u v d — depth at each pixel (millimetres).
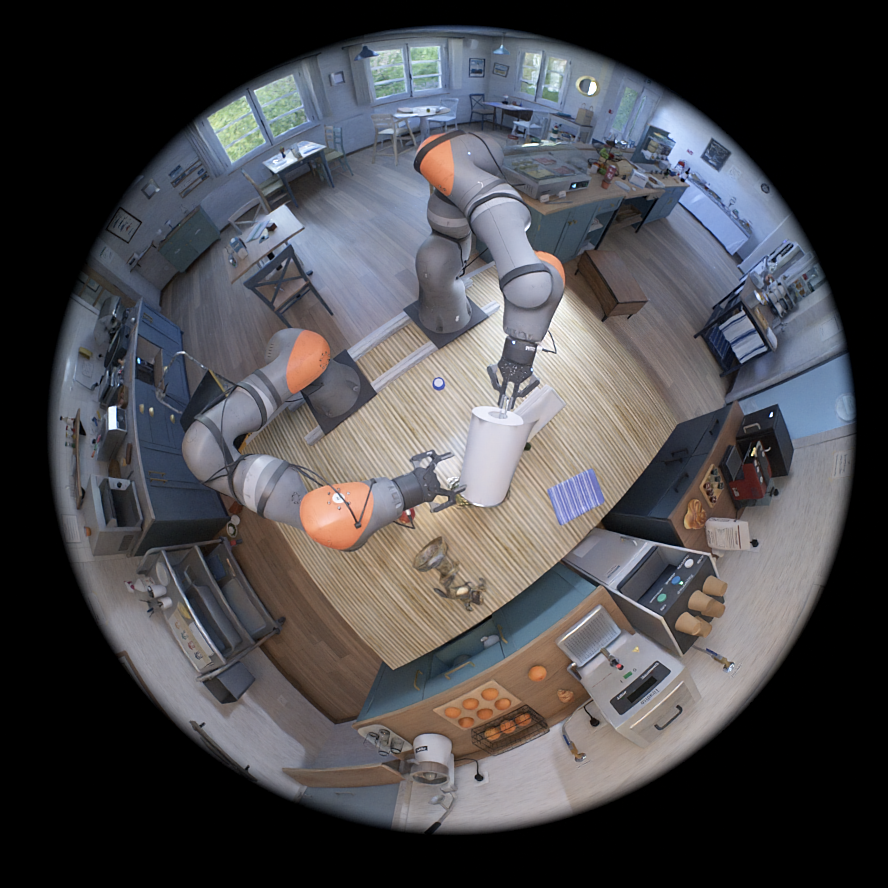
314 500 454
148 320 1431
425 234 2288
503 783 413
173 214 1559
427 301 1031
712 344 1905
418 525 1055
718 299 2238
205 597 1047
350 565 1018
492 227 433
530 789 331
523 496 1074
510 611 1206
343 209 2447
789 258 890
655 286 2200
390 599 989
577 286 2152
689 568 681
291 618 1594
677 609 603
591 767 324
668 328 2087
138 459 949
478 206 428
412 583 1005
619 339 2042
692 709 292
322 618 1608
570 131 2398
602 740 437
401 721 728
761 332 1222
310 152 1861
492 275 1291
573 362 1189
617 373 1180
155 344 1515
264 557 1696
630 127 1983
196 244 2186
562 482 1074
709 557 638
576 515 1037
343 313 2097
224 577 1459
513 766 505
